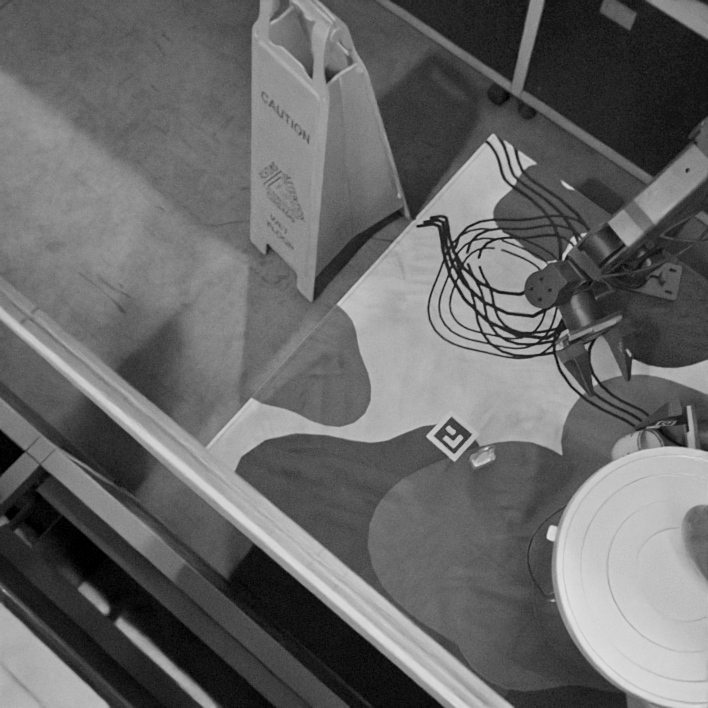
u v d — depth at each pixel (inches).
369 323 61.53
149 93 105.83
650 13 78.97
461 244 63.59
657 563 42.06
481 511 57.41
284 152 79.47
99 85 106.09
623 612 41.25
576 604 41.18
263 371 94.72
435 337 61.26
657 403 59.92
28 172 102.16
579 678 54.20
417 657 24.90
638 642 40.91
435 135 104.47
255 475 57.98
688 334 61.57
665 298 62.00
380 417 59.35
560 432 59.18
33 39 108.08
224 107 105.34
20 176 101.97
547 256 63.37
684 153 49.13
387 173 88.28
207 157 103.11
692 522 40.19
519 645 54.77
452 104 105.89
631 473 43.20
